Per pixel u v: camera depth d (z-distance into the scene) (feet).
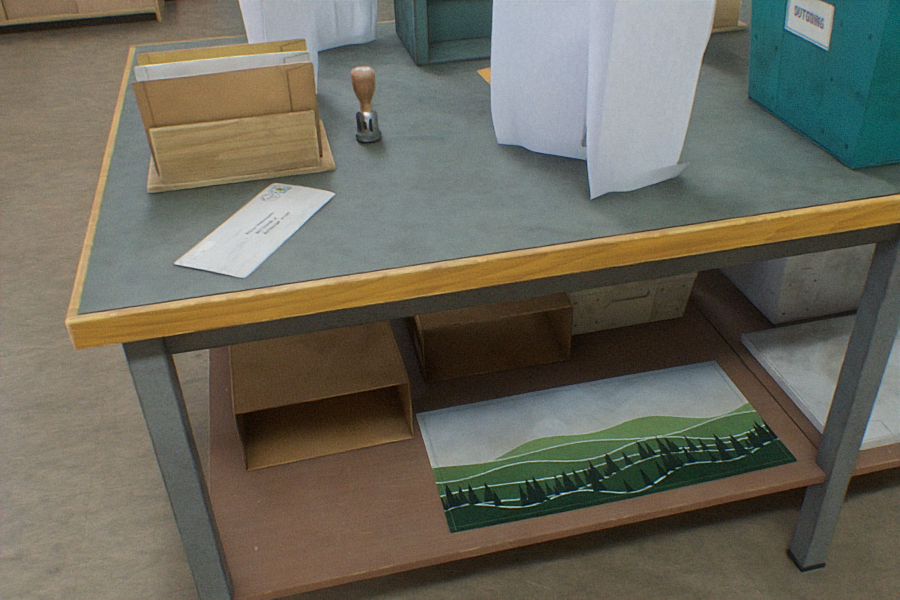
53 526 5.722
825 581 5.199
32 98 12.423
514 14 3.775
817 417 5.148
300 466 5.014
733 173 3.884
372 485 4.874
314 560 4.448
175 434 3.594
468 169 3.992
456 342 5.948
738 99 4.619
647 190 3.768
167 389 3.463
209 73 3.626
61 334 7.542
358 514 4.698
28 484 6.048
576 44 3.717
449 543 4.516
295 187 3.854
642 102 3.495
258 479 4.936
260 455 5.079
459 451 5.077
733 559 5.352
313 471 4.977
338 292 3.250
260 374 5.026
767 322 6.067
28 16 14.993
